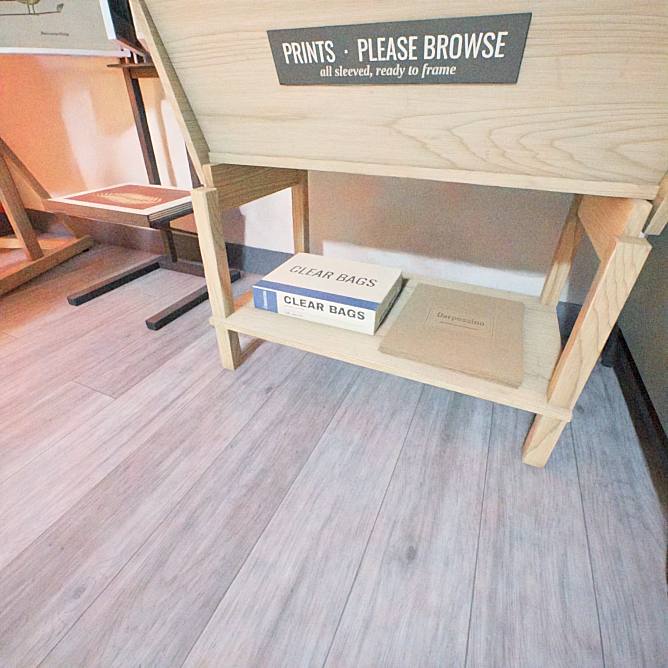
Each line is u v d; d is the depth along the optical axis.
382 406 0.823
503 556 0.550
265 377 0.906
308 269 0.940
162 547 0.557
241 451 0.714
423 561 0.543
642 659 0.443
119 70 1.254
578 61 0.412
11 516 0.595
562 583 0.519
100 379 0.891
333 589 0.511
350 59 0.498
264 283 0.867
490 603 0.497
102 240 1.730
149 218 0.965
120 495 0.630
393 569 0.534
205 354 0.984
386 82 0.504
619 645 0.457
